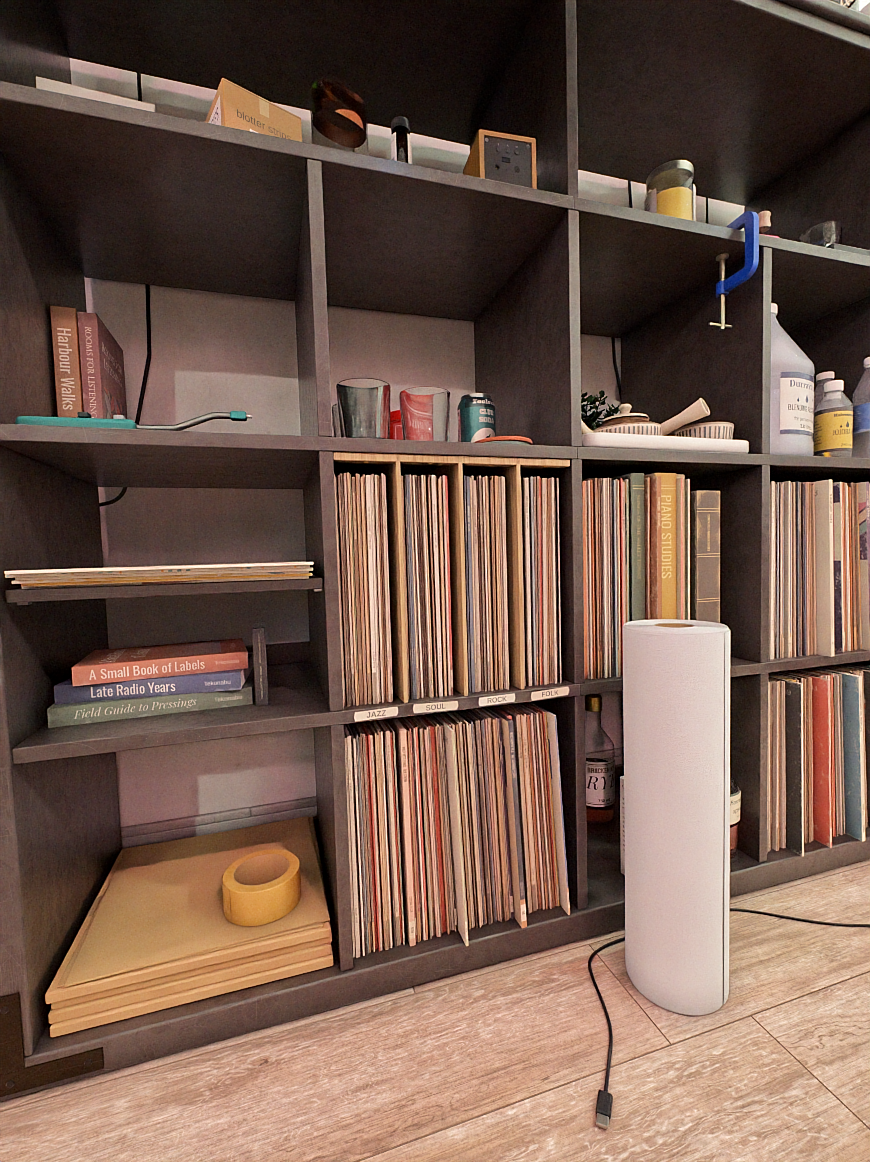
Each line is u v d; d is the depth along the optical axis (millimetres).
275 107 673
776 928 835
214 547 1010
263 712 697
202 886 805
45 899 649
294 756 1073
